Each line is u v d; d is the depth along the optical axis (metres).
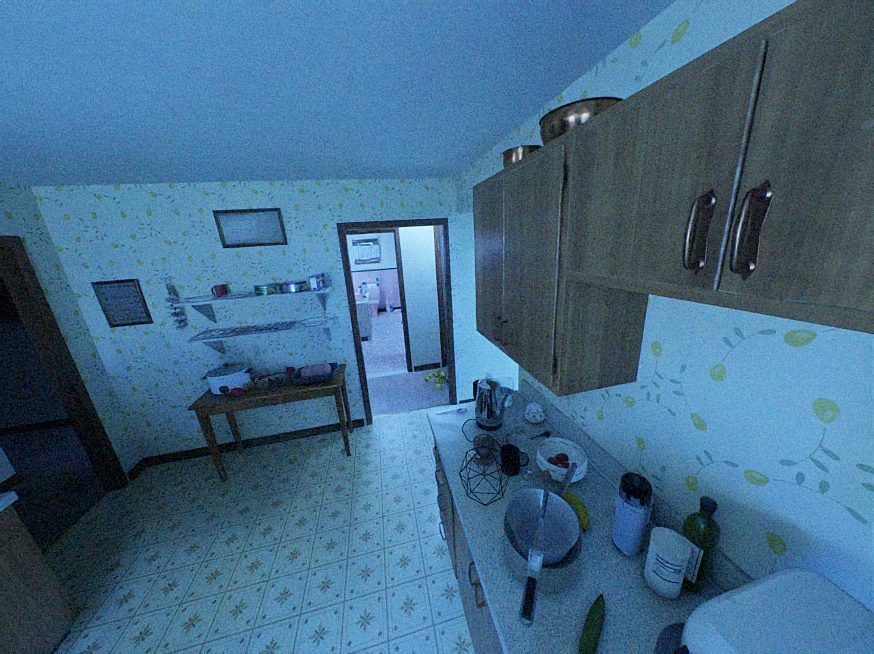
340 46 0.815
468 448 1.354
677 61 0.733
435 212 2.687
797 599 0.466
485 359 3.223
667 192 0.494
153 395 2.524
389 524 1.965
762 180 0.372
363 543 1.848
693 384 0.793
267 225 2.383
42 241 2.029
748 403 0.674
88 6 0.626
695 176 0.448
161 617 1.516
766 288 0.382
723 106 0.402
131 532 2.006
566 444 1.252
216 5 0.650
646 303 0.897
